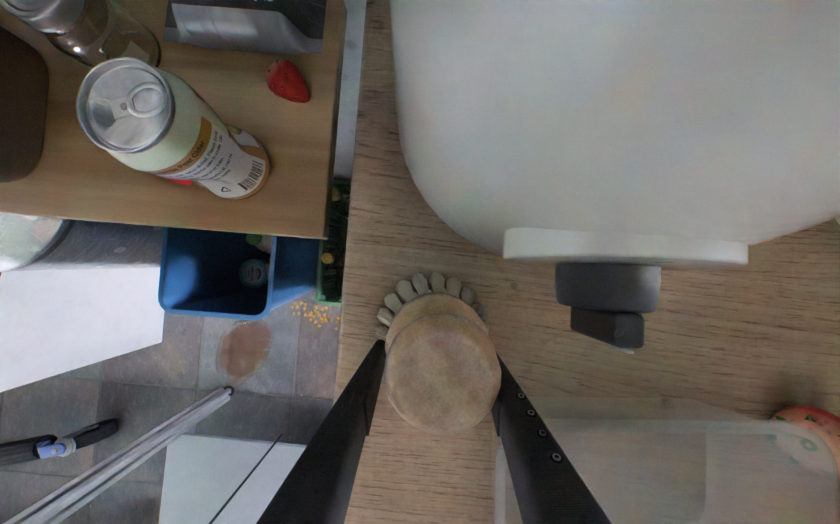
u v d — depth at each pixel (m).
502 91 0.061
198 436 0.849
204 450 0.849
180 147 0.183
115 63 0.174
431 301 0.139
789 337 0.184
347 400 0.115
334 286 1.050
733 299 0.184
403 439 0.184
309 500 0.077
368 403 0.119
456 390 0.101
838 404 0.183
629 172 0.058
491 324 0.184
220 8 0.239
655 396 0.184
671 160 0.053
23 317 0.696
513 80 0.058
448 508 0.183
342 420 0.105
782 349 0.184
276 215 0.286
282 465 0.848
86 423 1.082
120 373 1.083
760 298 0.184
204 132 0.192
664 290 0.184
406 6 0.075
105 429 1.007
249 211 0.286
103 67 0.173
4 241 0.471
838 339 0.184
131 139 0.174
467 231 0.149
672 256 0.073
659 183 0.058
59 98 0.287
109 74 0.174
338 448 0.093
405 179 0.185
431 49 0.071
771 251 0.184
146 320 1.014
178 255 0.689
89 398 1.083
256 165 0.250
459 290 0.171
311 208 0.285
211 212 0.286
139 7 0.288
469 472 0.183
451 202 0.125
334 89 0.287
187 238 0.710
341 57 0.297
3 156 0.260
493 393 0.102
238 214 0.286
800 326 0.184
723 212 0.061
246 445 0.848
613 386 0.184
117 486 1.080
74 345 0.805
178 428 0.832
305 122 0.286
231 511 0.847
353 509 0.183
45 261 0.520
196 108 0.186
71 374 1.084
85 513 1.079
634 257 0.076
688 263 0.083
